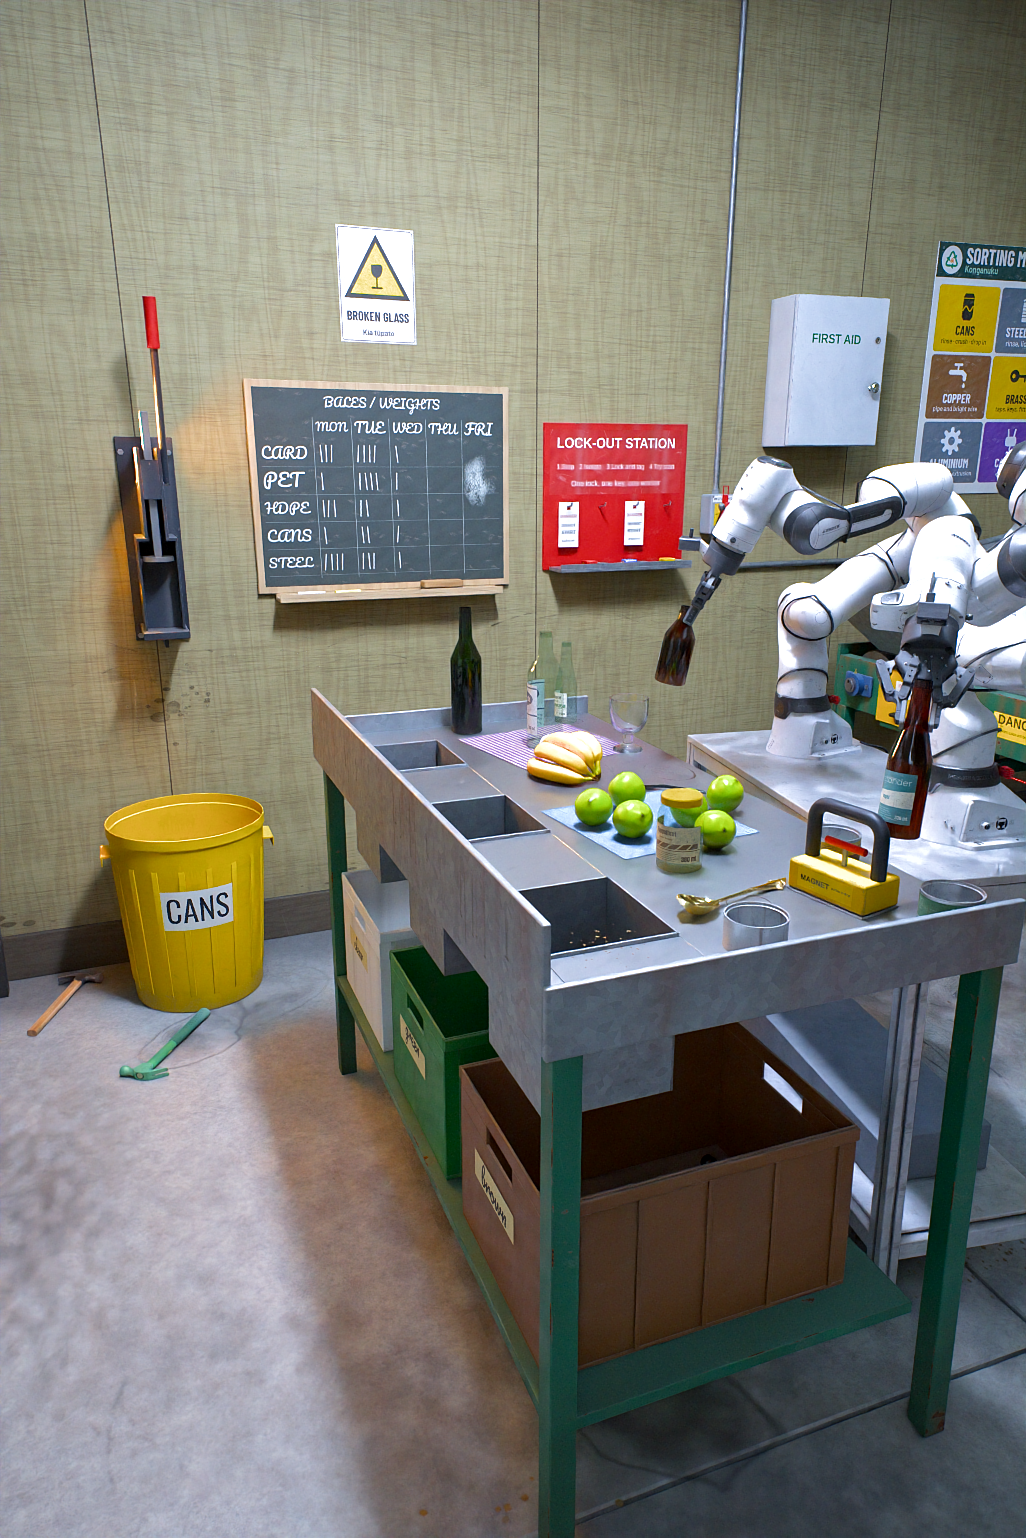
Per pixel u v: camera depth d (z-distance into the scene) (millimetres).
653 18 3142
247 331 2957
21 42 2614
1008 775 1871
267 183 2882
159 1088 2630
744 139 3338
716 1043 1885
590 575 3539
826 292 3583
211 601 3112
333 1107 2550
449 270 3113
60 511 2905
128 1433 1714
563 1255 1328
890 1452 1684
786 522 2043
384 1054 2257
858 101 3445
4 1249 2107
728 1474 1644
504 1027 1546
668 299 3384
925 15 3452
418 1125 2017
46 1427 1728
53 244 2741
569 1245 1327
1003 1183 2068
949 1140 1572
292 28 2812
